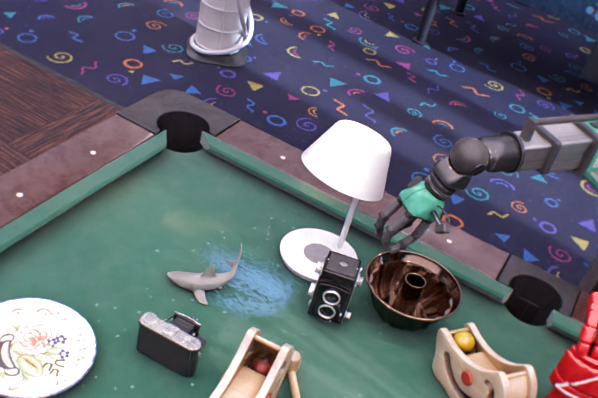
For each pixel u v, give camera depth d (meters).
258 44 4.415
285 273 1.732
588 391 1.409
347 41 4.722
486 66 4.891
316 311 1.599
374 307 1.673
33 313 1.451
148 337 1.419
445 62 4.794
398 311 1.571
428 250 1.846
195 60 4.080
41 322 1.448
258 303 1.634
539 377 1.629
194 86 3.862
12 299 1.489
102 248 1.667
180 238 1.751
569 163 1.517
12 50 3.767
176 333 1.407
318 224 1.906
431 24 5.277
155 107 2.100
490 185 3.704
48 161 1.805
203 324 1.552
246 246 1.779
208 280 1.608
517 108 4.483
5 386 1.298
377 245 1.888
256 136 2.094
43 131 3.269
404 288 1.651
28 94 3.478
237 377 1.333
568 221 3.594
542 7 4.360
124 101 3.606
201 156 2.035
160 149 1.954
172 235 1.753
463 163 1.386
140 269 1.640
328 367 1.529
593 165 1.548
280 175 1.968
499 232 3.394
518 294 1.886
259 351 1.396
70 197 1.717
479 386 1.434
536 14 5.993
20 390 1.298
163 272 1.649
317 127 3.793
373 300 1.663
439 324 1.702
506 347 1.685
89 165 1.827
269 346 1.335
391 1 5.474
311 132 3.742
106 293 1.561
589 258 3.381
